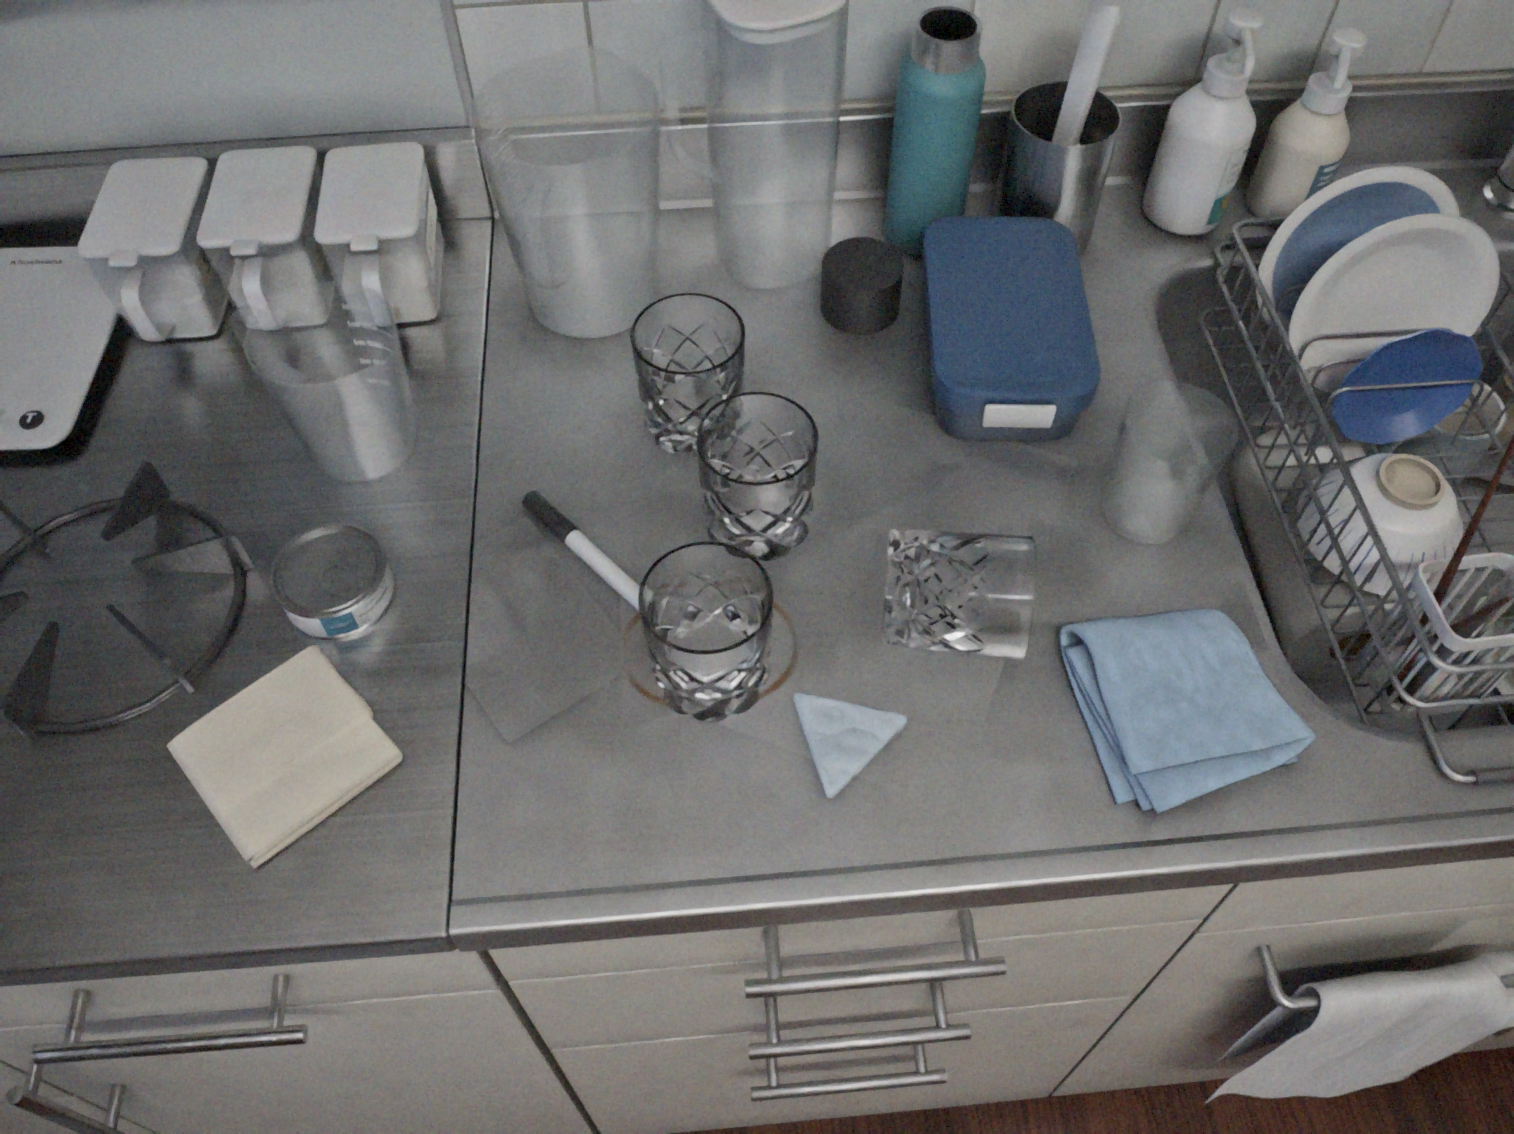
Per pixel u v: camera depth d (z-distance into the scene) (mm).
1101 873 714
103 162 974
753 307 990
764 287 1003
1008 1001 1003
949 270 930
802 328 976
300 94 961
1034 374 867
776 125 1005
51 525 857
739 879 713
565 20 929
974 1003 998
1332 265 890
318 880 714
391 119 987
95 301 970
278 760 746
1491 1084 1443
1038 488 882
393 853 723
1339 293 922
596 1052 1021
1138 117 1028
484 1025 912
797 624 816
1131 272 1014
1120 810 739
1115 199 1069
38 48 908
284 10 903
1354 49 924
